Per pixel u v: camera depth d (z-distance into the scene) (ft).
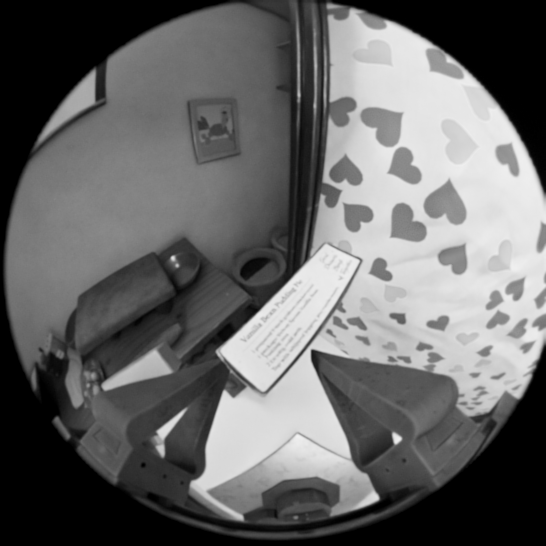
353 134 0.334
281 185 3.648
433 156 0.202
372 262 0.592
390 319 0.669
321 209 0.627
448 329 0.396
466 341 0.310
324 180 0.528
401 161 0.290
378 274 0.600
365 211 0.491
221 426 0.795
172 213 1.991
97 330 0.649
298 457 0.580
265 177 3.103
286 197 4.079
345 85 0.209
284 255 3.977
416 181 0.292
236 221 3.197
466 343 0.310
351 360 0.180
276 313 0.259
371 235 0.529
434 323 0.457
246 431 0.787
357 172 0.419
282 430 0.805
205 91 1.036
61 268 0.623
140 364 0.237
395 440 0.519
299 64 0.167
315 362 0.249
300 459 0.564
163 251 2.121
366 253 0.592
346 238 0.625
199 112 1.245
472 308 0.271
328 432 0.759
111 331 0.762
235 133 1.896
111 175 0.905
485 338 0.207
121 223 1.357
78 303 0.703
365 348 0.982
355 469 0.387
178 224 2.178
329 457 0.547
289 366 0.201
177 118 1.114
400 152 0.273
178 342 1.200
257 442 0.715
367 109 0.240
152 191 1.538
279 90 1.727
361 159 0.378
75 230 0.735
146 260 1.440
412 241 0.410
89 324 0.638
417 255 0.418
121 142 0.752
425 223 0.341
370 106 0.226
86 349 0.502
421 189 0.294
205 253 2.966
